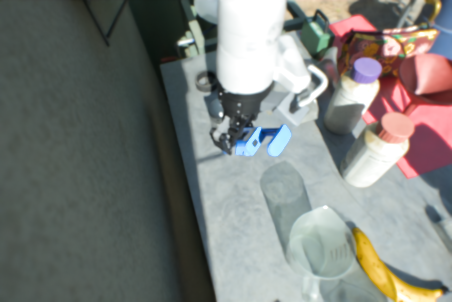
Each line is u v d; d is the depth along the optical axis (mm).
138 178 481
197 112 669
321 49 713
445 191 528
